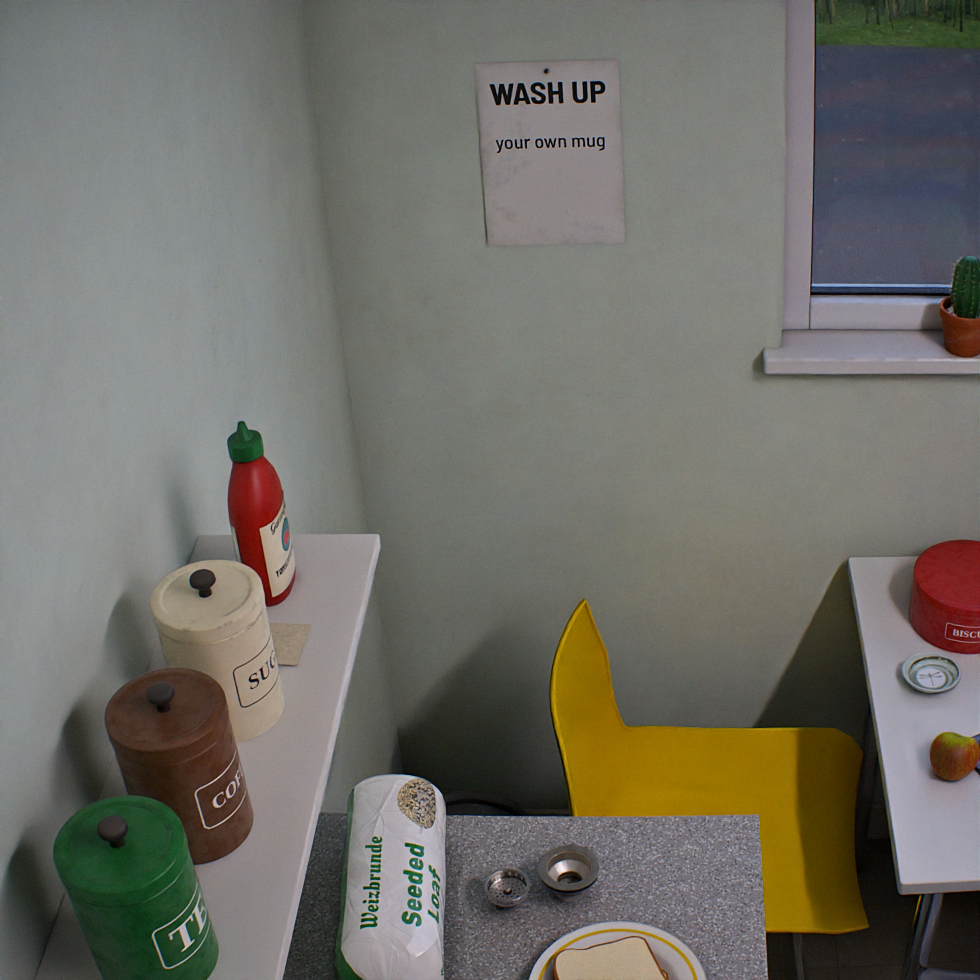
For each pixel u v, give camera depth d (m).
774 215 2.219
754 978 1.597
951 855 1.947
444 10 2.081
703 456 2.470
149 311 1.446
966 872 1.918
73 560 1.241
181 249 1.547
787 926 2.182
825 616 2.636
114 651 1.337
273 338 1.948
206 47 1.617
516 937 1.678
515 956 1.654
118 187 1.347
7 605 1.100
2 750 1.078
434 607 2.693
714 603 2.638
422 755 2.904
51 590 1.190
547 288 2.322
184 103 1.544
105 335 1.322
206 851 1.198
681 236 2.253
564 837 1.808
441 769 2.922
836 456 2.448
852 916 2.199
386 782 1.734
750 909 1.684
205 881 1.190
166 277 1.498
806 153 2.213
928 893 2.001
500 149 2.195
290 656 1.425
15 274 1.115
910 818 2.015
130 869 1.024
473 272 2.317
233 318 1.754
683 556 2.586
